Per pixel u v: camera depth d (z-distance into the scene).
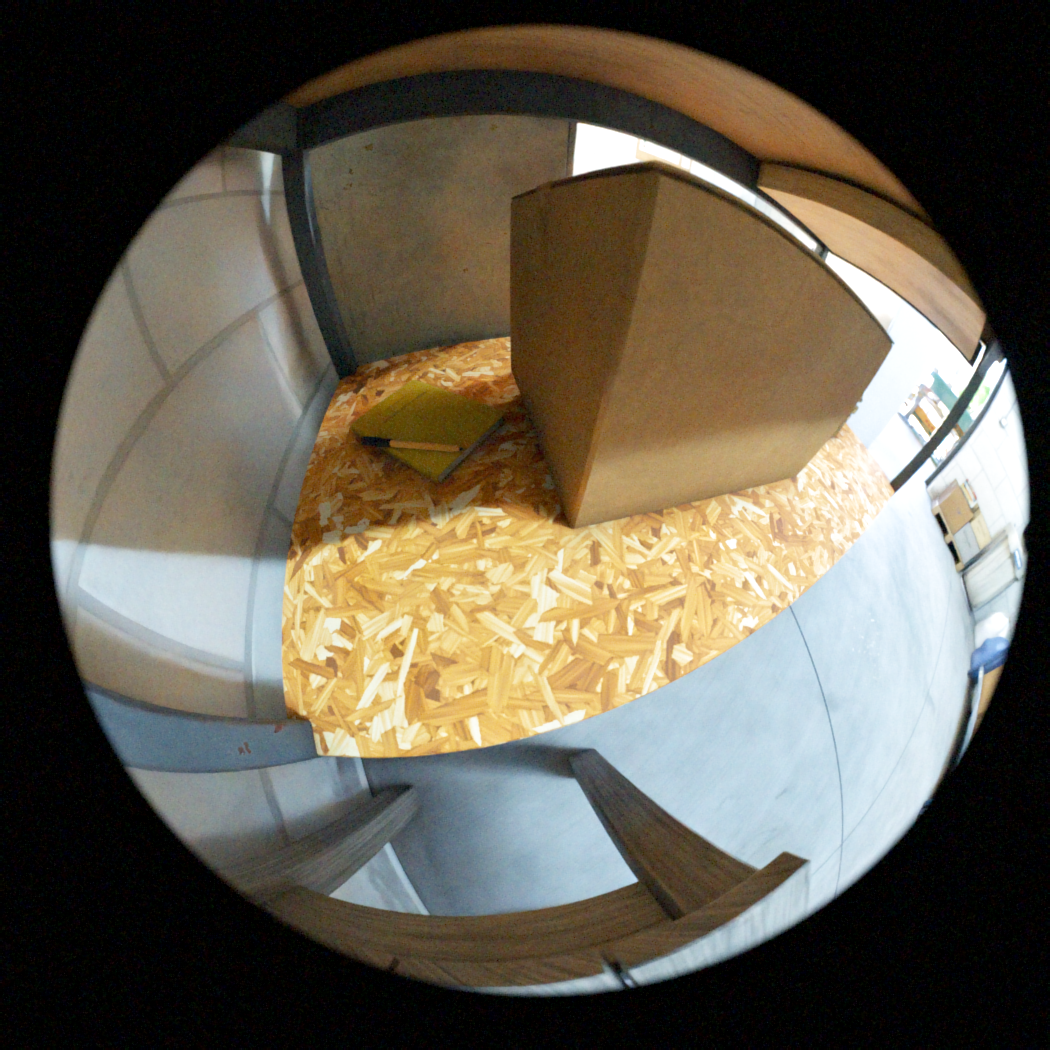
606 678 0.216
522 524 0.299
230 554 0.196
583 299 0.150
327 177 0.171
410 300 0.490
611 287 0.117
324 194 0.202
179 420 0.121
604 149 0.945
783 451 0.277
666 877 0.051
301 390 0.390
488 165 0.272
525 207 0.190
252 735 0.091
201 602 0.136
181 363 0.107
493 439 0.369
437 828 0.237
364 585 0.249
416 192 0.285
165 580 0.095
